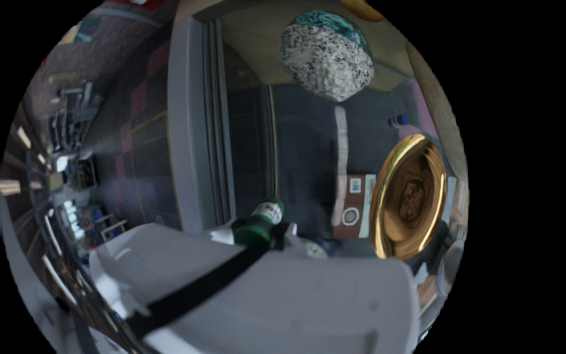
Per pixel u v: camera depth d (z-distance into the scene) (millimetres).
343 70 60
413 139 53
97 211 3612
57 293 808
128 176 2140
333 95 83
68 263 2937
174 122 181
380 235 101
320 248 141
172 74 157
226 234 118
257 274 56
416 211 71
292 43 65
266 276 54
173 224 1853
